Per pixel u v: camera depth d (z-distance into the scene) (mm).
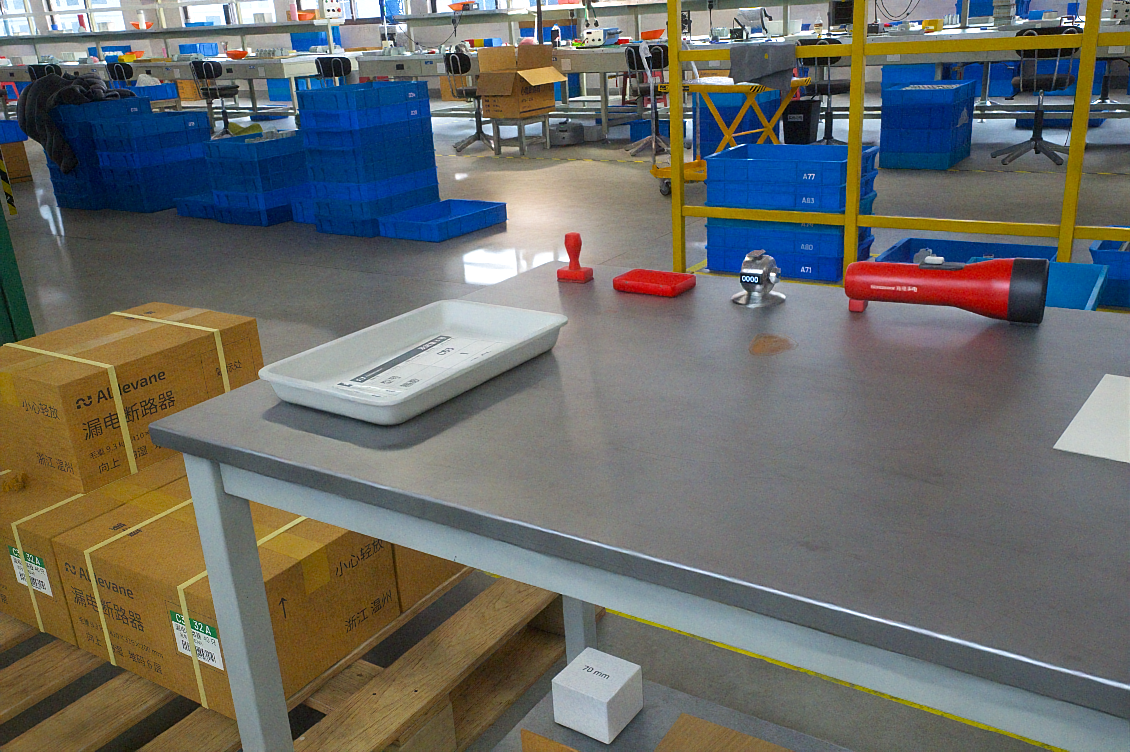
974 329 975
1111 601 542
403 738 1442
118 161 6429
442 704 1509
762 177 4013
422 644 1608
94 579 1555
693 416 813
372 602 1627
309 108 5272
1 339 2766
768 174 3996
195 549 1531
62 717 1496
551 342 982
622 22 12204
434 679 1522
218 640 1416
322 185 5401
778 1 7869
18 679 1592
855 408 809
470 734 1588
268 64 10102
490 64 8028
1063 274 3257
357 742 1401
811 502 664
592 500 685
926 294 1003
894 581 571
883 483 684
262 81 15989
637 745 1333
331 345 952
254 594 940
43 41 13127
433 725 1497
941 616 537
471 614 1680
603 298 1157
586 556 640
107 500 1711
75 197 6706
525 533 663
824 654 601
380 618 1649
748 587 579
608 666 1380
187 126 6574
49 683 1576
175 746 1419
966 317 1012
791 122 7612
